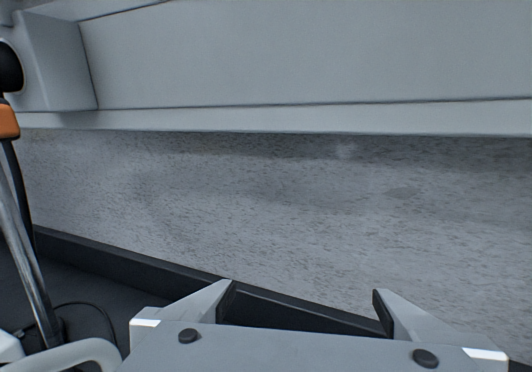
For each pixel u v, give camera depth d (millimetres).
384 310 132
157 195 390
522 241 221
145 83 267
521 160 206
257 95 221
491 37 152
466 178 224
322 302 323
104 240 486
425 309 272
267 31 202
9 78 255
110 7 257
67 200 499
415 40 166
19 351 296
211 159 330
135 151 383
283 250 325
